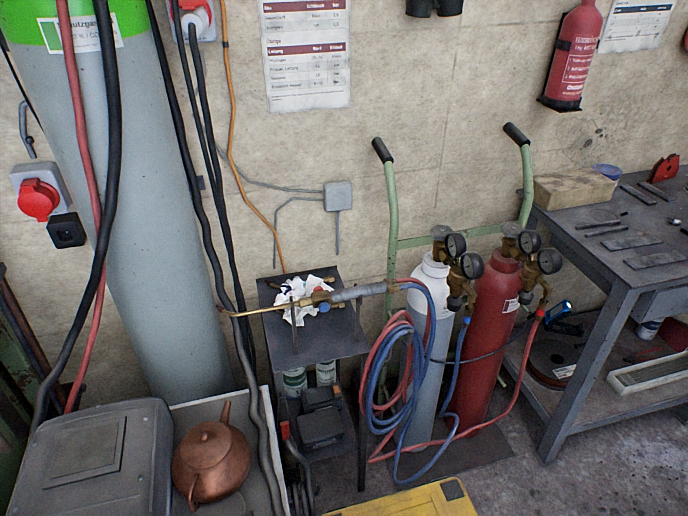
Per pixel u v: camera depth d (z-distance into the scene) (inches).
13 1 26.68
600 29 45.05
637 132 59.19
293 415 58.41
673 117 59.35
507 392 73.54
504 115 52.35
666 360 67.28
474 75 48.49
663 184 59.17
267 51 41.54
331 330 46.69
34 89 30.12
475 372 57.99
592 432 67.93
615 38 50.28
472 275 39.73
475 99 50.17
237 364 64.29
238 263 54.37
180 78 41.05
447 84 48.26
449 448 65.63
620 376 65.05
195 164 45.98
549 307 76.32
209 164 38.46
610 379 64.45
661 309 48.45
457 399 62.81
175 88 41.42
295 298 49.57
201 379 48.60
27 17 27.05
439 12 42.28
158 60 33.64
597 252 47.42
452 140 52.42
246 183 48.67
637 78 54.31
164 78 36.80
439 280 47.05
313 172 50.03
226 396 40.96
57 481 30.62
